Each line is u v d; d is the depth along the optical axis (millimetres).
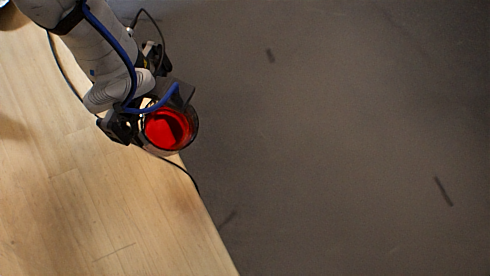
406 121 2942
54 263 1796
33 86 1972
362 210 2815
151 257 1793
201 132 2954
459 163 2871
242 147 2925
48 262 1797
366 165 2880
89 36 1517
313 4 3151
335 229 2792
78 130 1921
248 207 2835
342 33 3095
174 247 1800
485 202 2811
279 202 2838
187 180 1862
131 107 1667
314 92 3001
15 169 1888
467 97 2971
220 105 2994
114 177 1871
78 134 1917
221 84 3028
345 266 2740
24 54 2008
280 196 2846
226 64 3061
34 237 1821
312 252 2763
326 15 3129
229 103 2996
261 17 3136
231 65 3058
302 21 3123
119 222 1828
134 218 1830
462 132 2917
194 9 3162
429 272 2722
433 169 2865
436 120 2939
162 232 1815
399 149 2900
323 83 3015
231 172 2889
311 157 2900
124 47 1570
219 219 2821
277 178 2873
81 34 1508
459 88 2986
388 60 3043
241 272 2745
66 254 1803
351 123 2947
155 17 3154
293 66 3047
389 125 2938
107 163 1885
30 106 1951
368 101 2979
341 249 2764
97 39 1526
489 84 2988
